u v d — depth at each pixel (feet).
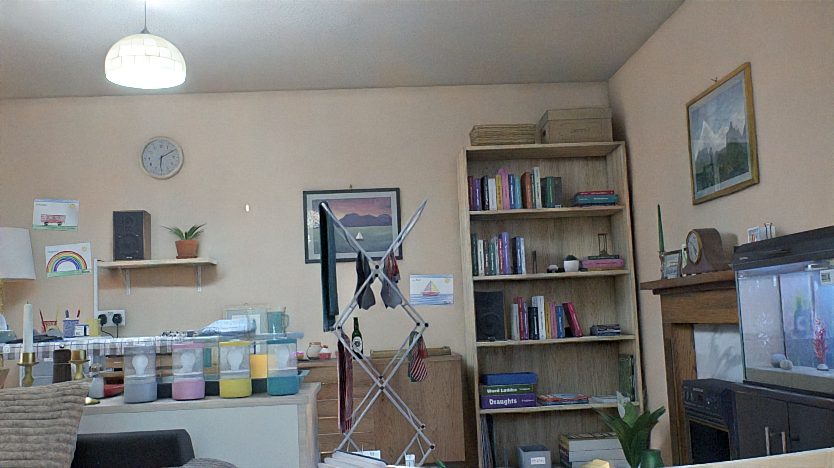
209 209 15.996
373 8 12.203
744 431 8.317
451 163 16.333
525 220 16.178
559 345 15.971
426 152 16.328
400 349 11.469
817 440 6.940
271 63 14.552
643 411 14.874
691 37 12.297
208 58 14.125
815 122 8.997
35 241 15.764
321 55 14.241
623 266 15.355
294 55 14.175
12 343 10.737
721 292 10.639
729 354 11.246
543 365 15.917
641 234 14.926
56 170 15.917
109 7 11.710
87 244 15.806
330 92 16.346
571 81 16.566
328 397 14.294
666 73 13.372
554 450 15.769
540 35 13.730
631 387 14.997
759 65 10.218
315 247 15.989
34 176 15.884
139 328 15.705
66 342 10.433
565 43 14.199
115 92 15.878
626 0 12.347
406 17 12.629
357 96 16.367
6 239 14.680
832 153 8.692
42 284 15.692
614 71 16.006
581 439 14.977
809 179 9.166
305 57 14.309
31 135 15.958
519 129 15.464
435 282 16.081
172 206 15.964
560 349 15.965
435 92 16.457
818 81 8.905
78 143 15.989
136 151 16.033
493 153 15.639
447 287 16.084
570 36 13.849
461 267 16.140
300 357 14.692
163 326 15.732
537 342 14.917
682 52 12.667
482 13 12.608
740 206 10.898
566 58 15.044
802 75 9.225
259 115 16.227
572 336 15.601
